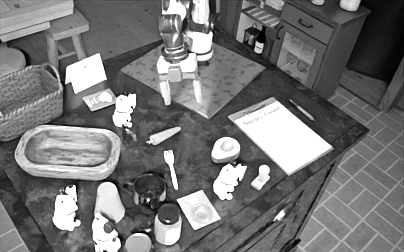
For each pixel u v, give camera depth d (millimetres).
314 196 1679
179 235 1033
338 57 2748
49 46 2771
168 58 968
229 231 1078
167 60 972
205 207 1118
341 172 2534
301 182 1231
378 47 3068
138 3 3932
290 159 1292
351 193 2413
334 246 2128
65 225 991
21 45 3216
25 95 1372
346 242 2153
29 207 1067
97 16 3670
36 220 1040
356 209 2326
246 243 1286
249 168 1253
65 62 3100
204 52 1500
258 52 3215
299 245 2114
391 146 2762
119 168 1200
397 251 2137
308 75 2791
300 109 1482
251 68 1641
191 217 1091
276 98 1527
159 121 1369
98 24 3566
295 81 1622
